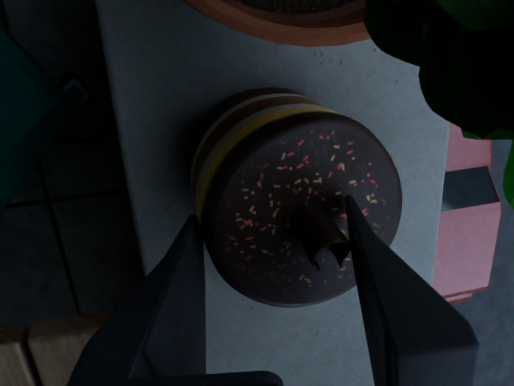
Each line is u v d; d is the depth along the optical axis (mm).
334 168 177
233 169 168
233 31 222
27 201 946
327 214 184
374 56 242
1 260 982
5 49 636
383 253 144
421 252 300
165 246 258
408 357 112
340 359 321
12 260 988
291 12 144
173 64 222
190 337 165
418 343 113
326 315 303
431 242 299
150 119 229
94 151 937
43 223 972
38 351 238
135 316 140
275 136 167
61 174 940
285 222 181
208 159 190
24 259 993
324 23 140
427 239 297
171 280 153
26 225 966
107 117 917
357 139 174
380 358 136
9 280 1003
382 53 242
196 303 174
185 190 248
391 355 119
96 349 131
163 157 238
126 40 213
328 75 241
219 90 231
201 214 181
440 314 119
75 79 802
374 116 255
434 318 118
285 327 299
